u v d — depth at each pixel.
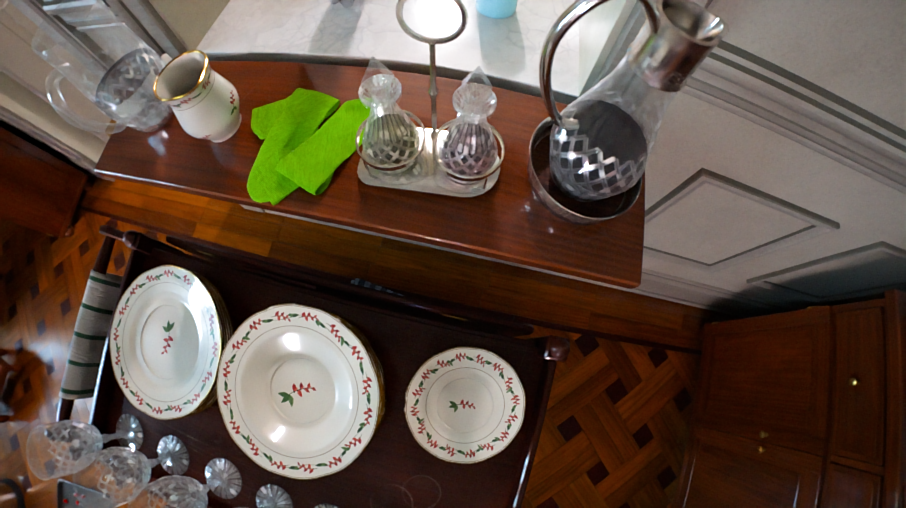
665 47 0.202
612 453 1.166
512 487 0.483
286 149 0.452
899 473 0.393
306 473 0.405
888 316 0.490
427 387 0.478
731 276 0.962
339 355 0.448
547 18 0.524
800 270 0.732
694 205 0.658
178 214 1.412
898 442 0.411
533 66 0.495
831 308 0.654
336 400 0.456
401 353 0.536
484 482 0.486
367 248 1.365
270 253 1.364
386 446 0.502
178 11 0.451
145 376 0.476
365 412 0.428
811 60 0.269
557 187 0.438
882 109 0.274
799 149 0.396
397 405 0.517
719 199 0.604
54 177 1.217
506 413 0.468
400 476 0.490
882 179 0.355
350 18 0.525
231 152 0.467
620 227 0.435
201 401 0.457
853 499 0.465
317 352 0.465
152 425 0.499
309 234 1.381
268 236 1.381
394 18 0.523
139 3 0.385
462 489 0.484
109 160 0.474
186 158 0.468
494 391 0.478
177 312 0.507
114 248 1.377
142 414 0.503
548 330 1.286
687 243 0.840
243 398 0.435
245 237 1.381
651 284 1.199
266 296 0.558
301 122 0.471
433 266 1.347
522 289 1.324
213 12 0.528
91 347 0.516
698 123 0.441
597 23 0.410
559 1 0.538
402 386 0.524
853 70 0.253
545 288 1.324
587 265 0.423
